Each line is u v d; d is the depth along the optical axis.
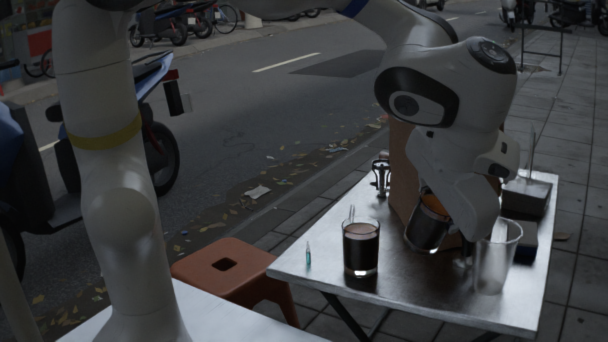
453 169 0.666
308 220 2.329
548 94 4.361
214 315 0.974
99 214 0.604
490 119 0.583
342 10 0.660
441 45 0.617
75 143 0.669
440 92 0.574
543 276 0.857
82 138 0.653
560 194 2.386
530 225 0.976
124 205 0.610
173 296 0.801
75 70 0.589
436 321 1.601
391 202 1.162
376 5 0.640
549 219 1.052
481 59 0.540
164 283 0.768
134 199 0.618
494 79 0.541
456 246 0.975
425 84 0.575
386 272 0.923
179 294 1.045
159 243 0.728
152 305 0.757
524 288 0.832
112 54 0.604
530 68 5.591
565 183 2.504
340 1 0.643
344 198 1.226
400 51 0.603
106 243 0.623
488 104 0.566
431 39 0.615
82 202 0.636
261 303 1.766
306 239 1.056
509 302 0.801
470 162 0.647
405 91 0.585
